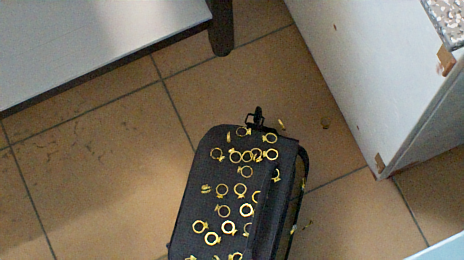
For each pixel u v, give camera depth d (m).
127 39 1.538
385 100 1.307
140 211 1.692
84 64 1.527
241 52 1.776
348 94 1.511
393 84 1.233
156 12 1.550
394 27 1.122
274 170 1.481
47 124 1.741
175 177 1.709
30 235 1.683
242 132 1.513
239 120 1.738
